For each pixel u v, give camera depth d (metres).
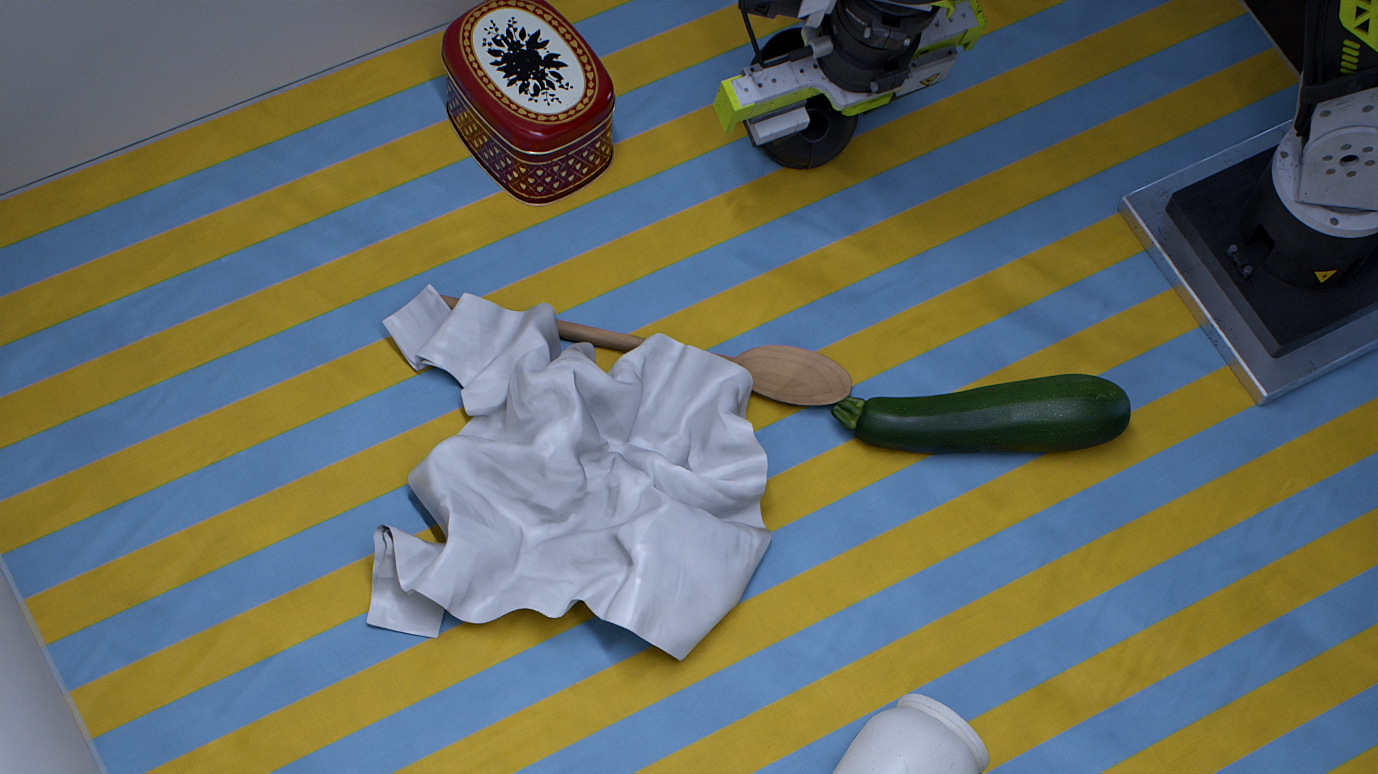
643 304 1.248
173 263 1.228
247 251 1.236
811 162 1.264
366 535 1.174
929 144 1.311
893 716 1.086
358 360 1.215
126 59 1.186
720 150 1.294
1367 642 1.207
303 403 1.202
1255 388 1.252
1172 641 1.196
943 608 1.190
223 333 1.214
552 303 1.242
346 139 1.272
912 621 1.185
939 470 1.224
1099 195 1.308
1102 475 1.233
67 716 1.078
